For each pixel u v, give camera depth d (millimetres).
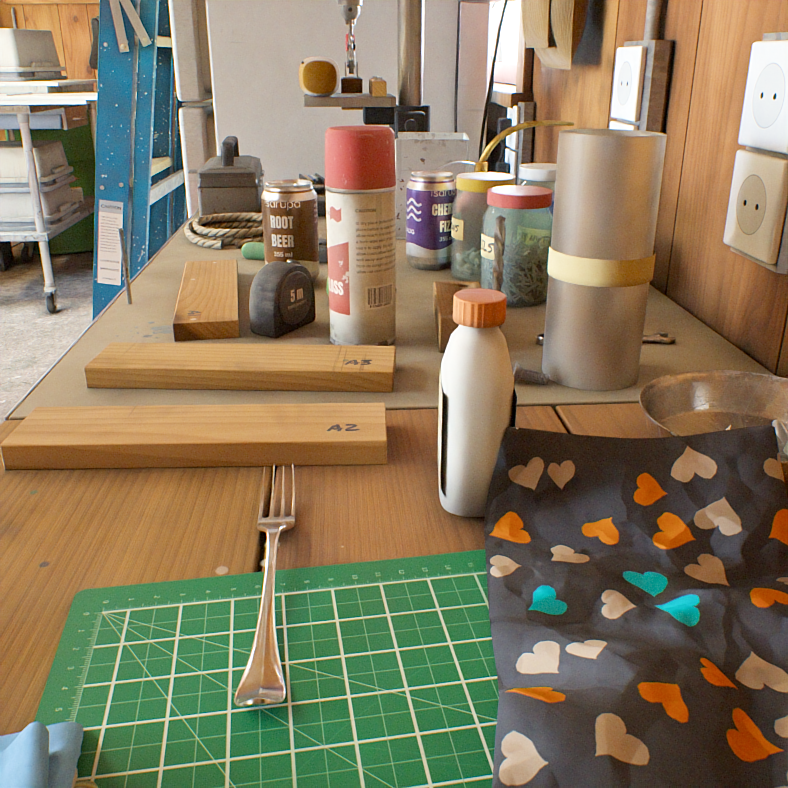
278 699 329
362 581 415
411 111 1382
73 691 341
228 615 389
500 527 459
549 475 466
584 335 652
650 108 928
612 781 274
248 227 1290
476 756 310
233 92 1664
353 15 1350
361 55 1656
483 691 343
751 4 735
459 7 1623
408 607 396
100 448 529
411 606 396
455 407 449
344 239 717
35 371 3233
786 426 575
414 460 549
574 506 469
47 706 333
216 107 1672
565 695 310
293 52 1644
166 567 432
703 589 397
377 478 525
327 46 1644
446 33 1653
